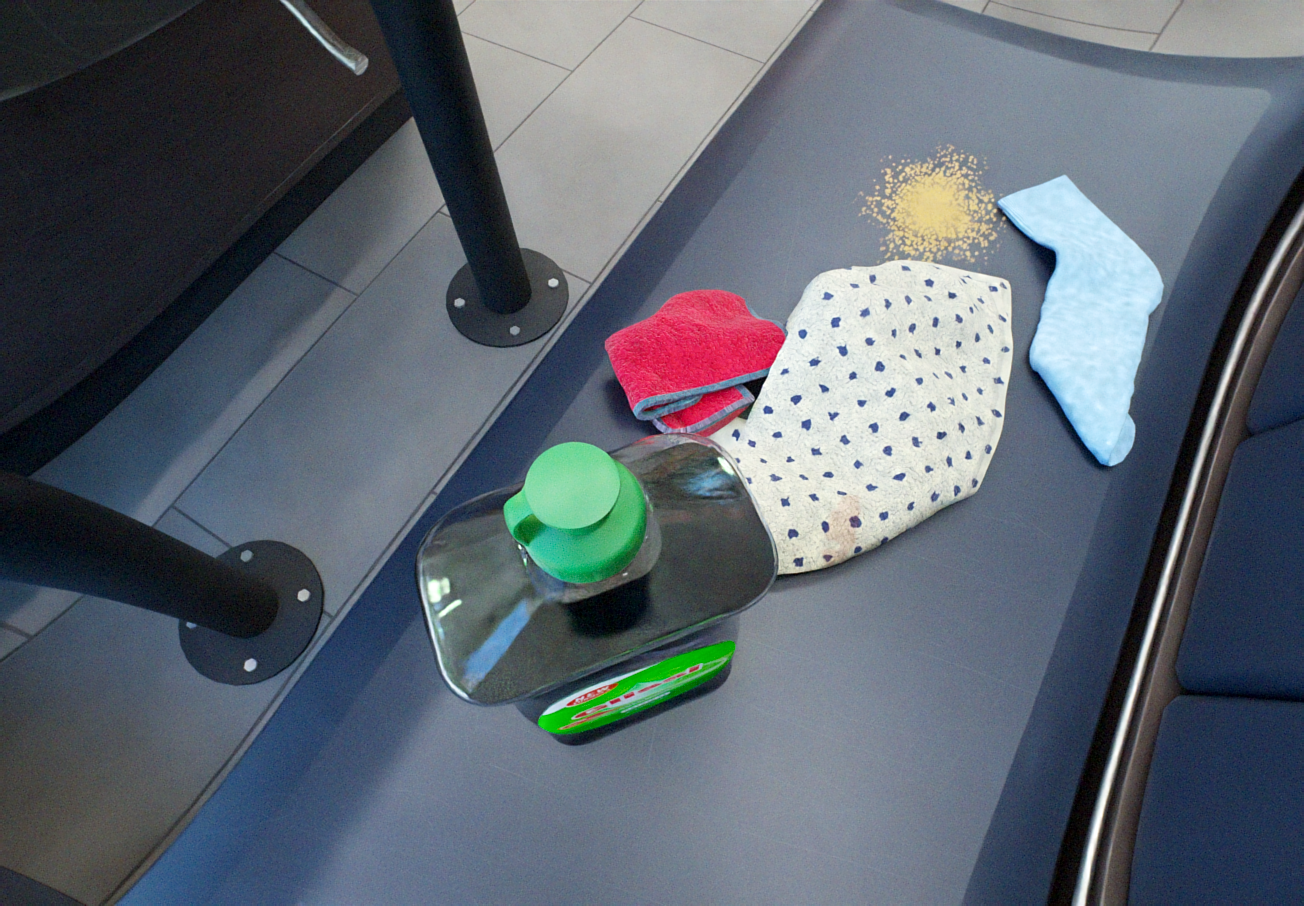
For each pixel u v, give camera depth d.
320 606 0.870
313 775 0.374
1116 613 0.412
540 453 0.454
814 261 0.517
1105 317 0.478
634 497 0.164
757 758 0.378
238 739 0.810
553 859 0.358
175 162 0.882
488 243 0.911
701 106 1.242
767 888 0.352
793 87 0.597
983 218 0.534
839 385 0.429
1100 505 0.436
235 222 0.992
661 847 0.360
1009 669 0.396
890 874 0.354
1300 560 0.357
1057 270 0.498
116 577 0.618
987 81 0.600
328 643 0.409
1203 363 0.485
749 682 0.394
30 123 0.777
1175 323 0.495
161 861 0.364
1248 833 0.312
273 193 1.026
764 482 0.411
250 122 0.941
